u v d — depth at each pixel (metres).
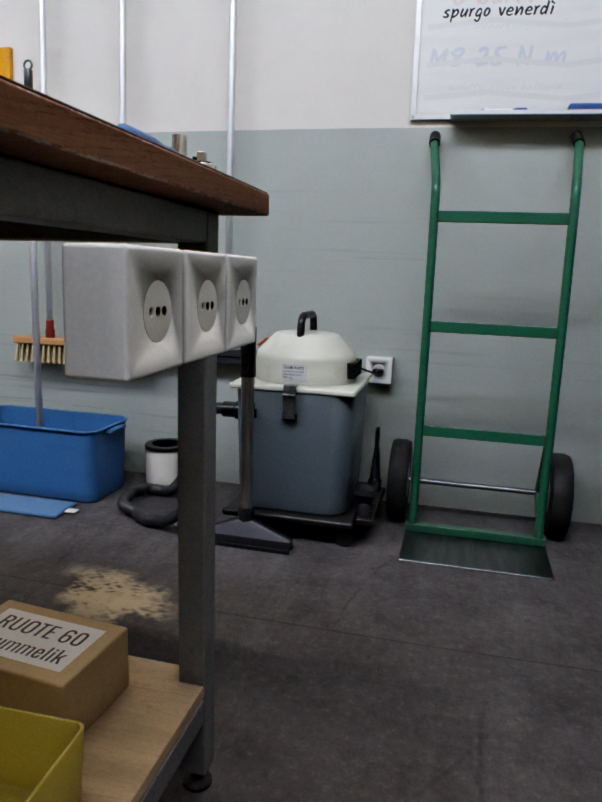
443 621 1.415
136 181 0.537
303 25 1.963
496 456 2.057
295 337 1.778
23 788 0.681
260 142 2.058
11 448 2.067
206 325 0.509
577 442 1.989
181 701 0.849
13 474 2.087
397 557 1.734
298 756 0.998
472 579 1.619
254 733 1.046
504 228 1.931
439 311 2.019
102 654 0.806
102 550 1.709
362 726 1.072
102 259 0.381
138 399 2.325
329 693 1.156
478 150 1.909
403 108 1.938
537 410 2.001
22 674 0.749
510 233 1.929
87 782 0.704
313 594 1.517
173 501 2.092
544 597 1.535
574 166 1.677
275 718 1.084
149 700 0.848
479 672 1.231
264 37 1.997
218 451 2.286
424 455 2.112
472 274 1.976
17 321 2.389
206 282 0.501
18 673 0.751
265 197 0.813
